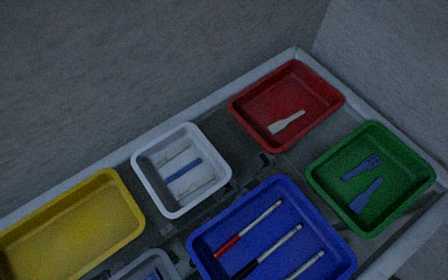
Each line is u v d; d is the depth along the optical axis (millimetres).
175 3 329
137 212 367
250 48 507
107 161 433
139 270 361
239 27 440
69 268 366
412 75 499
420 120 538
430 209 396
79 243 380
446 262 718
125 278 354
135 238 356
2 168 362
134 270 352
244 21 436
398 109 567
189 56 419
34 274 363
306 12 530
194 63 440
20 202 441
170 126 460
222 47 453
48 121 349
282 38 551
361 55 566
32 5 240
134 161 406
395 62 512
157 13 325
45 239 383
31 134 348
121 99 400
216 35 420
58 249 377
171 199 406
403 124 578
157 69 398
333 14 566
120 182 386
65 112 355
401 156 416
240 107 474
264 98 485
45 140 371
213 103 481
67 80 320
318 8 547
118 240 381
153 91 431
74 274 334
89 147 441
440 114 497
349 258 347
